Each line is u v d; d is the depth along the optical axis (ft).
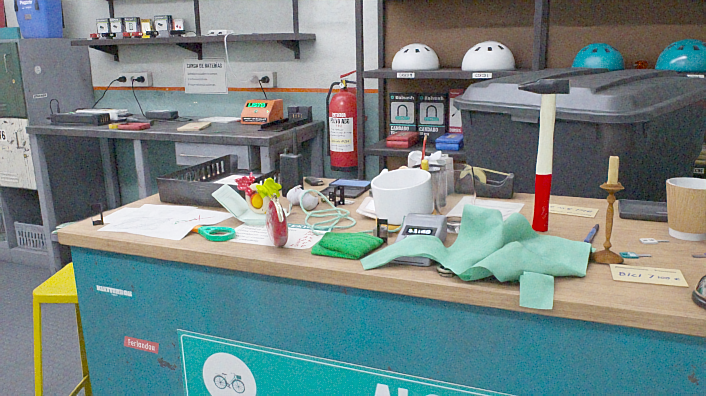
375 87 10.039
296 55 10.419
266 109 10.088
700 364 2.914
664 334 2.946
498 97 6.038
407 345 3.521
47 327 9.332
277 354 3.895
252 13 10.580
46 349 8.648
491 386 3.376
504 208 4.644
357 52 8.864
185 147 9.414
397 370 3.588
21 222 12.220
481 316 3.298
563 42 8.749
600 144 5.255
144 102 11.965
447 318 3.380
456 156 8.672
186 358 4.218
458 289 3.241
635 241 3.847
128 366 4.488
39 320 5.437
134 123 10.123
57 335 9.068
